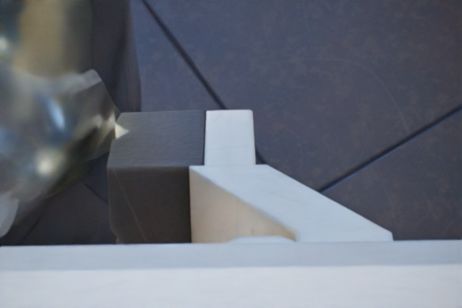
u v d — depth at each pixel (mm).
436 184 1261
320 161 1270
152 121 127
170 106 1296
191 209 118
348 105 1303
